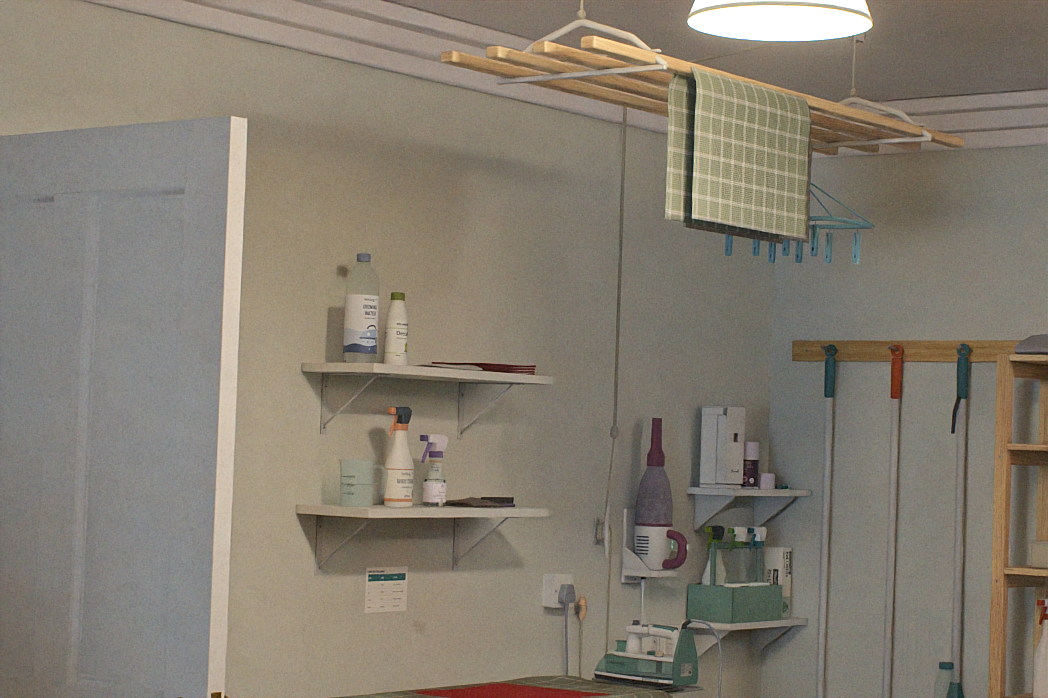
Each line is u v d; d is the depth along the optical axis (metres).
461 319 5.551
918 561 6.347
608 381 6.036
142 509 3.909
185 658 3.806
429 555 5.457
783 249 5.167
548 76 4.361
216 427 3.791
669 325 6.263
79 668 3.985
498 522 5.667
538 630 5.797
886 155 6.481
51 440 4.048
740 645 6.552
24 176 4.134
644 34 5.503
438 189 5.481
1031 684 6.118
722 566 6.365
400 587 5.373
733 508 6.522
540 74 4.472
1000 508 5.844
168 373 3.888
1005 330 6.222
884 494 6.425
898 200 6.449
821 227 5.328
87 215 4.022
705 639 6.312
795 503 6.604
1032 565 5.845
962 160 6.332
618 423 6.073
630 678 5.623
